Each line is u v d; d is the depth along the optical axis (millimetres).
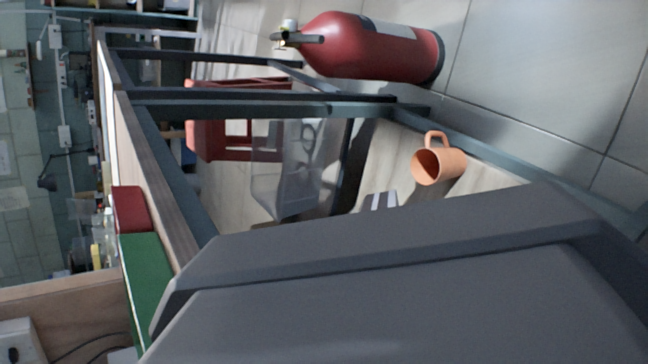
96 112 2316
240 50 1949
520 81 728
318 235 82
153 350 59
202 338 59
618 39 560
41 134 2582
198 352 56
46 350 665
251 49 1826
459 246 63
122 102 491
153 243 253
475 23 796
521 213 67
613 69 576
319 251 74
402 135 808
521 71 723
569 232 58
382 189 884
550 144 693
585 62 615
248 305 66
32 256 2928
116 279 700
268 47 1666
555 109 675
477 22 791
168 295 79
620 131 581
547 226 60
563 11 632
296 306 62
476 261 60
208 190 2795
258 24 1729
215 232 274
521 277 53
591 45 601
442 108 906
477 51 803
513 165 616
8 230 2716
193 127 1270
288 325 57
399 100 1024
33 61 2337
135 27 2575
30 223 2807
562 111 664
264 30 1682
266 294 68
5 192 2584
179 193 318
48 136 2619
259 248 83
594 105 613
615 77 575
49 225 2910
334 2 1217
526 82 718
